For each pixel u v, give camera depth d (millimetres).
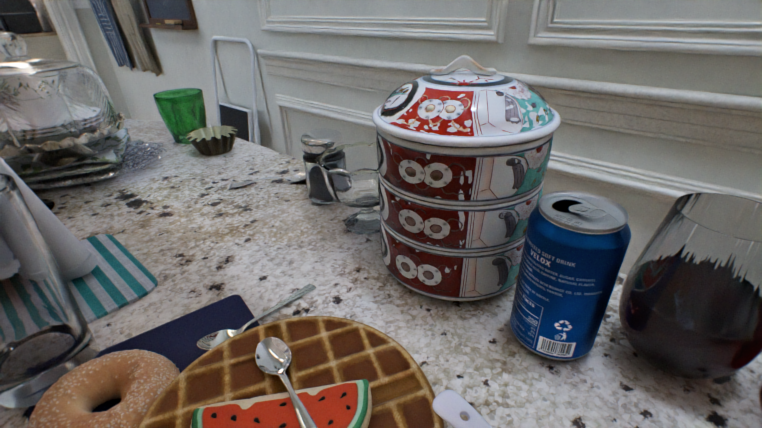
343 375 247
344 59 1522
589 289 253
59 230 361
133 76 3201
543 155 300
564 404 266
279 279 393
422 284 347
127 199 563
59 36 4104
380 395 237
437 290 343
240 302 363
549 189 1223
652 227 1070
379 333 275
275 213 515
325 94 1736
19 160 635
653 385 277
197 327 337
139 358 275
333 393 227
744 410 259
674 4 859
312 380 245
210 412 218
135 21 2562
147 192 582
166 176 634
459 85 293
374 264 411
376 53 1457
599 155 1086
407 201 315
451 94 285
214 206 537
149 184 608
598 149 1082
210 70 2327
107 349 318
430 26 1252
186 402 232
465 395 274
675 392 272
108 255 433
